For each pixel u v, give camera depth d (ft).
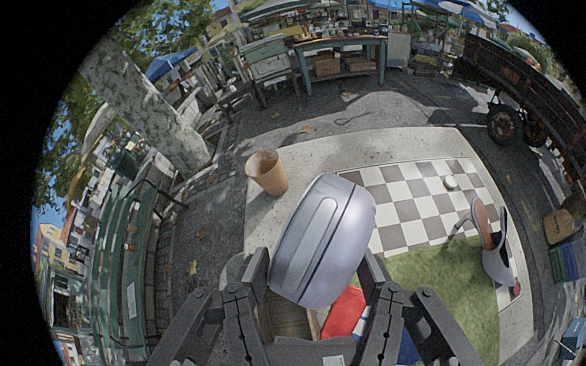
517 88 1.444
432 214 1.002
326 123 5.096
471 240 0.871
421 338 0.217
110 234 2.321
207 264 3.868
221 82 5.774
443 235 0.939
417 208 1.036
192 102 7.061
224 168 5.178
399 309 0.213
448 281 0.820
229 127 6.337
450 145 1.196
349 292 0.867
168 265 4.063
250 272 0.282
